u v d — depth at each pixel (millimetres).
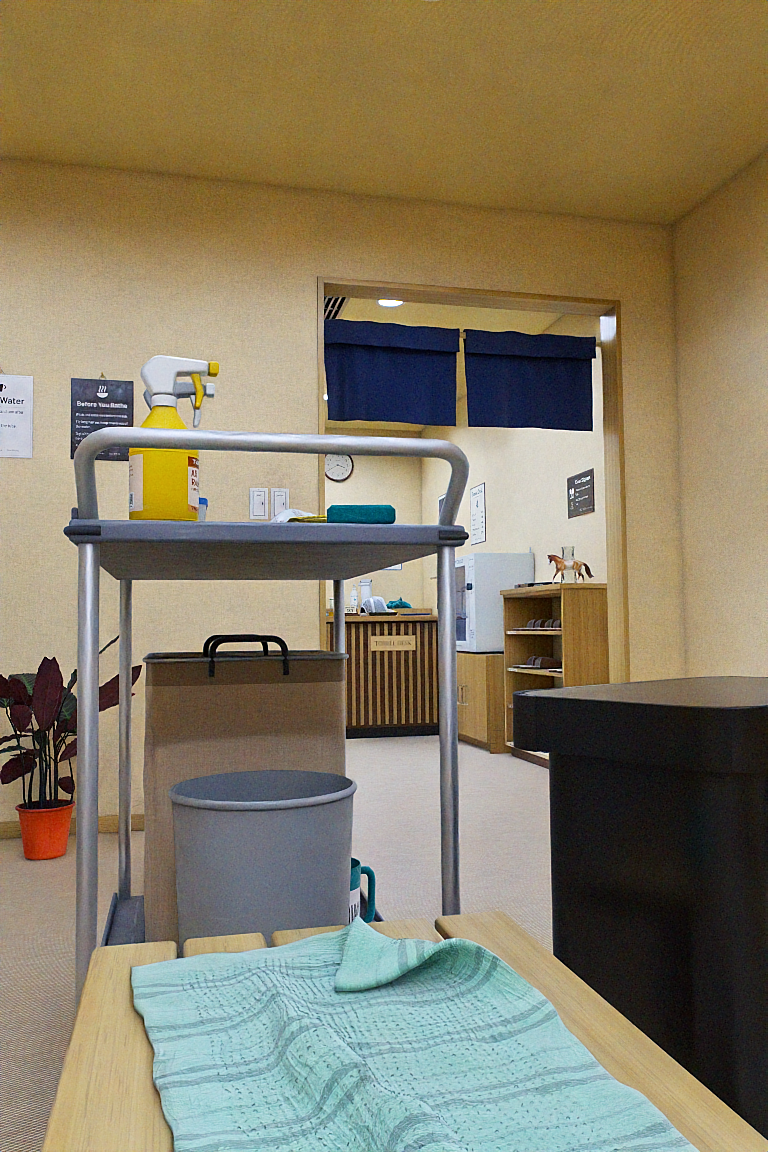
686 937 808
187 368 1200
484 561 5297
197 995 676
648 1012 838
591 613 4303
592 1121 504
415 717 5912
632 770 858
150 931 1512
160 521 1096
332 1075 515
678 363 3834
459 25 2570
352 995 679
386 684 5867
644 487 3784
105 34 2590
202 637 3326
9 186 3256
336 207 3538
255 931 1162
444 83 2843
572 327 4862
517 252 3708
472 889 2462
